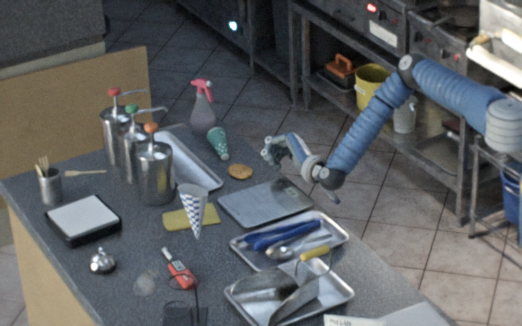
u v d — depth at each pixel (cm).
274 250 355.4
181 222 371.9
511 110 321.5
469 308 471.9
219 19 673.5
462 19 483.2
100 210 373.1
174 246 362.6
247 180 393.7
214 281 346.5
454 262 499.2
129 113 400.3
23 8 474.7
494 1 453.4
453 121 558.4
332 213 535.1
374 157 575.6
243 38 653.3
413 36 507.5
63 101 498.4
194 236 366.8
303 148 378.7
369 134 364.0
